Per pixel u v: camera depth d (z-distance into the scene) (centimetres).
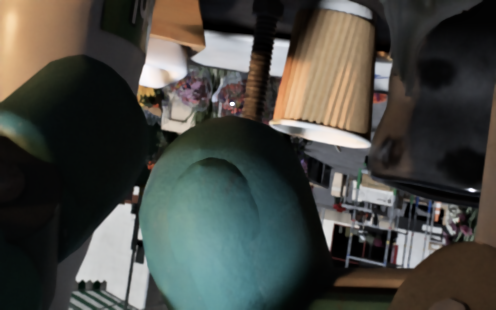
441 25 39.2
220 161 8.7
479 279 7.2
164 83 53.2
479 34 37.6
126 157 11.6
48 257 10.4
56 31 22.3
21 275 9.6
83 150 10.9
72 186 10.7
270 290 8.8
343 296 8.7
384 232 1097.4
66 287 25.5
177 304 9.0
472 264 7.4
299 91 45.6
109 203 11.6
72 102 11.2
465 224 236.1
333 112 44.9
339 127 44.9
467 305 7.2
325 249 9.6
